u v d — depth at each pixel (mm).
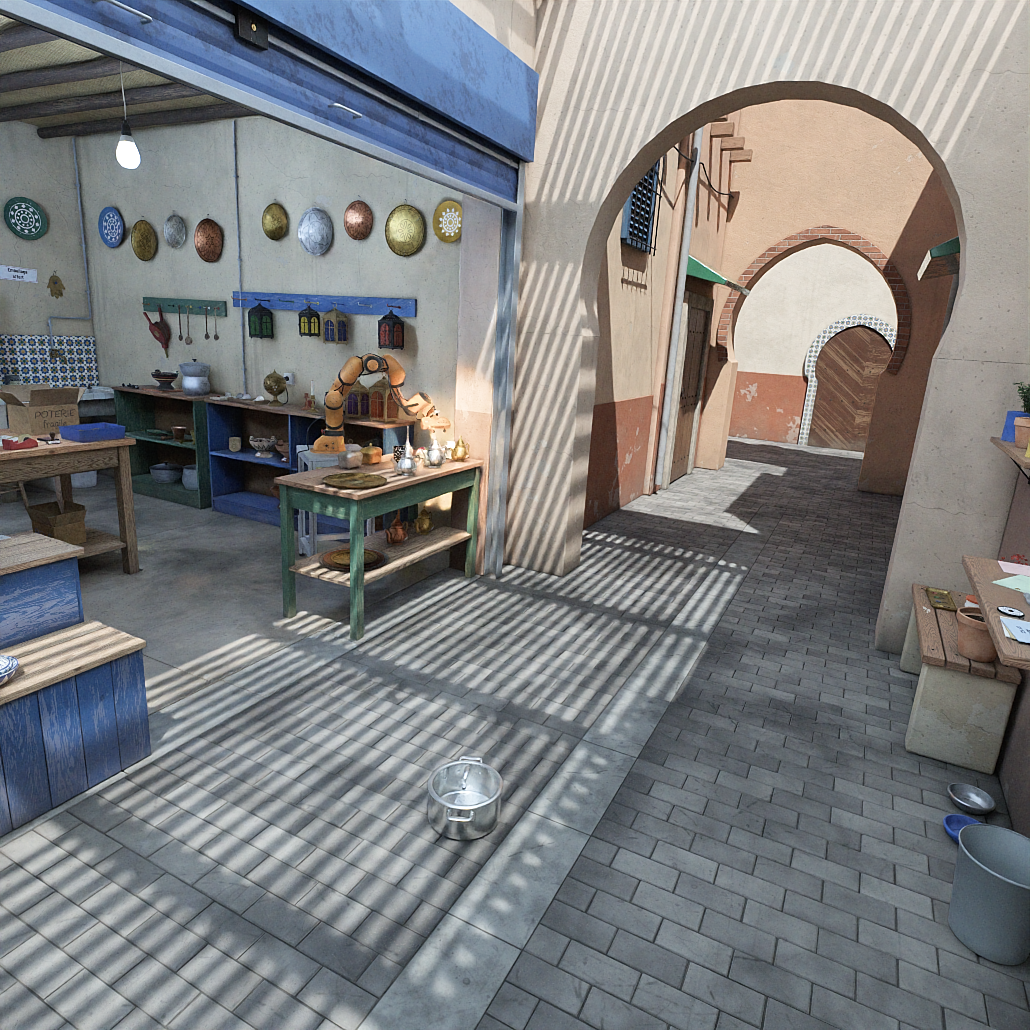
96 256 6164
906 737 2869
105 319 6284
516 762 2605
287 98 2425
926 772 2704
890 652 3766
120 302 6140
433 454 3980
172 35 2021
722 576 4845
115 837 2114
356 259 4870
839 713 3102
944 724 2743
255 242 5270
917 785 2618
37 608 2360
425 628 3709
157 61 1965
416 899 1955
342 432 4361
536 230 4211
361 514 3367
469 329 4226
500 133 3547
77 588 2482
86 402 5948
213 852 2078
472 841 2190
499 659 3410
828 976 1796
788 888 2081
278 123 4944
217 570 4348
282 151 4978
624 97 3819
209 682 3029
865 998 1741
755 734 2892
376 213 4716
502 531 4475
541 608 4071
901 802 2513
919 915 2015
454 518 4565
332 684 3079
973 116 3139
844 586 4786
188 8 2055
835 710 3126
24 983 1649
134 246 5887
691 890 2049
